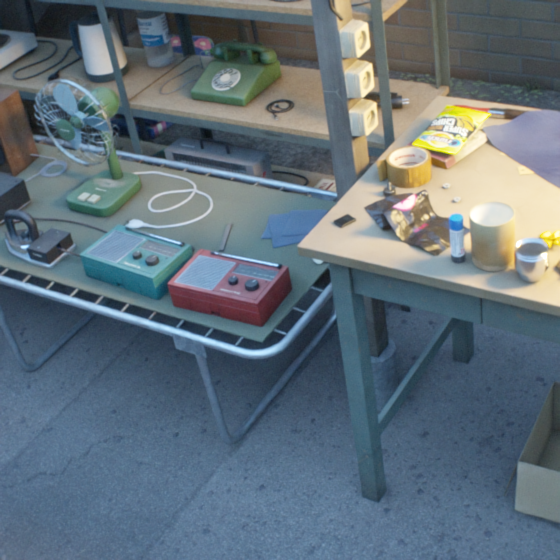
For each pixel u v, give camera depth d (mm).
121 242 2558
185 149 3134
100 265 2499
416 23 4053
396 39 4149
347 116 2089
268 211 2692
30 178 3036
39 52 3506
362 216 1986
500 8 3814
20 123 3050
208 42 4284
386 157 2064
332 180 3233
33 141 3117
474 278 1772
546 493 2181
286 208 2691
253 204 2732
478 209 1781
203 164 3142
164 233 2680
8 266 2662
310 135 2736
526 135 2147
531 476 2183
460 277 1780
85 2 2897
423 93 2815
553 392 2383
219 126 2901
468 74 4062
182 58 3267
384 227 1924
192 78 3127
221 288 2320
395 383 2546
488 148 2128
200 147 3130
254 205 2727
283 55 4518
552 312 1693
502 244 1741
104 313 2441
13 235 2710
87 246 2684
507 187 1995
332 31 1984
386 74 2480
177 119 2977
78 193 2853
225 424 2516
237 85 2930
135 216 2773
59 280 2572
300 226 2598
